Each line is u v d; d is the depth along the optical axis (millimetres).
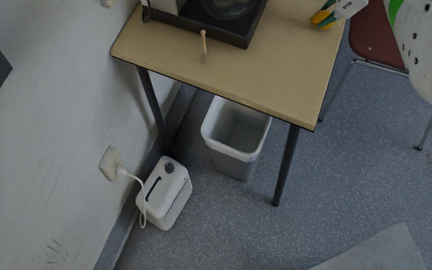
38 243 1013
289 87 973
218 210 1626
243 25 994
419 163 1641
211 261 1542
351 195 1609
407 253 795
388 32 1389
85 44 954
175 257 1558
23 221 921
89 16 931
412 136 1696
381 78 1832
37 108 853
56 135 956
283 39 1036
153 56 1042
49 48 828
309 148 1710
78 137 1058
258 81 986
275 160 1699
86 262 1339
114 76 1143
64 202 1086
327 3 1006
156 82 1451
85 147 1110
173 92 1651
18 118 801
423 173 1620
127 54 1052
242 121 1774
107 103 1154
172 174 1465
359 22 1416
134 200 1596
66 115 972
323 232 1555
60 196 1056
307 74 985
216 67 1013
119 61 1143
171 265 1546
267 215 1602
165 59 1035
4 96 740
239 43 1003
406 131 1709
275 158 1703
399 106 1763
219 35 1012
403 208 1566
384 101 1780
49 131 923
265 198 1633
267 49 1025
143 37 1072
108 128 1208
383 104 1773
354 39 1384
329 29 1040
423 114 1737
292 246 1542
